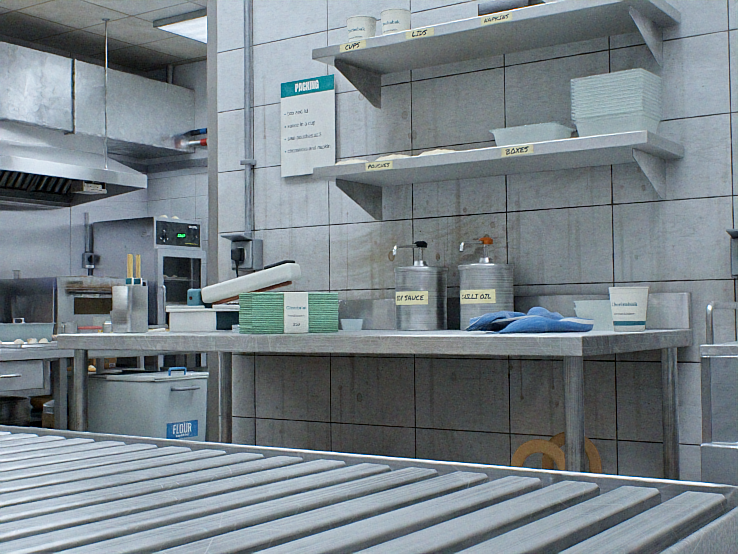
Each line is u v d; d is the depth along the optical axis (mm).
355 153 3081
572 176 2687
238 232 3335
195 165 9032
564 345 1940
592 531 184
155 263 8413
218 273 3379
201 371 5249
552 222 2716
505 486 220
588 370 2649
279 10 3262
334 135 3108
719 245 2470
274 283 2933
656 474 2542
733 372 1890
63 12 7620
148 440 308
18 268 8239
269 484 226
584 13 2424
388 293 3001
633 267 2589
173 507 200
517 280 2769
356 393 3056
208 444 295
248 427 3289
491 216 2818
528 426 2739
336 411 3095
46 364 7360
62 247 8608
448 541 169
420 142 2953
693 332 2500
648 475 2553
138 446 296
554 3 2425
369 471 246
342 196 3104
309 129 3163
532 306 2705
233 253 3226
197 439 4768
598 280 2640
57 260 8561
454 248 2881
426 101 2945
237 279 3002
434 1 2939
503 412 2782
